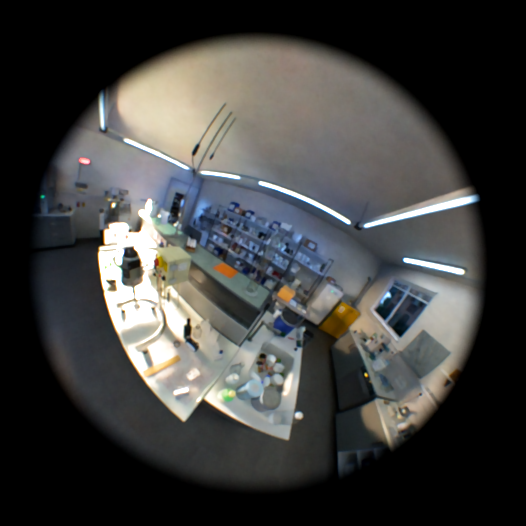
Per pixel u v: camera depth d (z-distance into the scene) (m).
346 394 0.934
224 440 0.399
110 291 0.599
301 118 0.483
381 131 0.228
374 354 1.238
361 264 2.807
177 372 0.491
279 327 1.216
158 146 1.424
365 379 0.870
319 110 0.345
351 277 2.996
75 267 0.739
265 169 1.782
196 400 0.386
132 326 0.548
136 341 0.486
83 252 1.040
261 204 3.681
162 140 1.178
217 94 0.367
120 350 0.663
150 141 1.165
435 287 0.654
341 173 0.913
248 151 1.328
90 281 0.894
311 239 3.315
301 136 0.693
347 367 1.380
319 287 3.242
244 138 1.016
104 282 0.601
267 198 3.567
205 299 0.968
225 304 0.880
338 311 2.751
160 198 3.173
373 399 0.544
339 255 3.060
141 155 1.661
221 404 0.422
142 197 2.527
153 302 0.771
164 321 0.697
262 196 3.613
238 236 3.949
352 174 0.810
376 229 1.443
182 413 0.277
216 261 1.011
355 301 2.899
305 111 0.401
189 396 0.389
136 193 2.260
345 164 0.745
